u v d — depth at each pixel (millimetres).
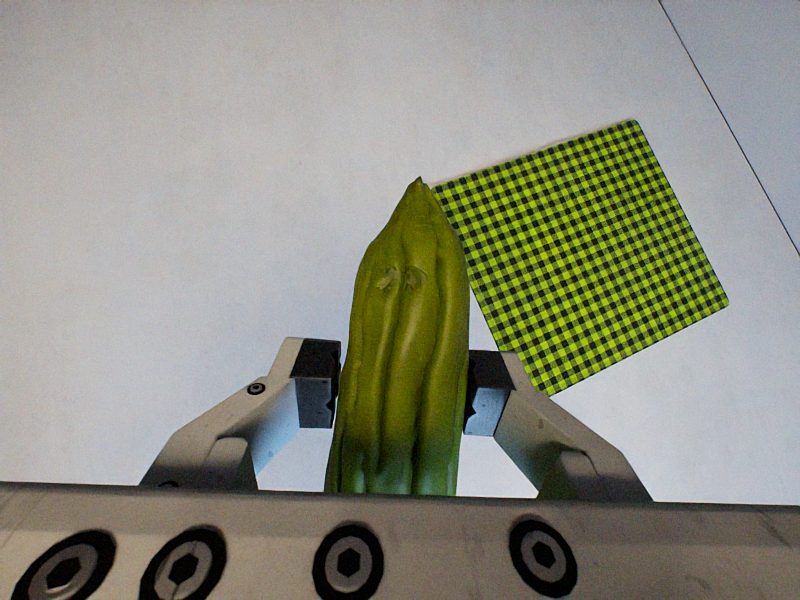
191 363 379
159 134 412
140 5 433
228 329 390
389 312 73
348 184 437
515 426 80
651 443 444
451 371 76
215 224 406
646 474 436
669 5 554
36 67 403
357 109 455
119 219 391
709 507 50
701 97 545
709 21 516
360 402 74
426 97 473
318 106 448
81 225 384
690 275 487
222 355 385
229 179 416
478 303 436
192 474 53
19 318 362
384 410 74
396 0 490
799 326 506
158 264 390
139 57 423
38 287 369
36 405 352
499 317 436
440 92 477
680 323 472
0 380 351
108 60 417
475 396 80
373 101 460
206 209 407
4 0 410
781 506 52
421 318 71
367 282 77
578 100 509
